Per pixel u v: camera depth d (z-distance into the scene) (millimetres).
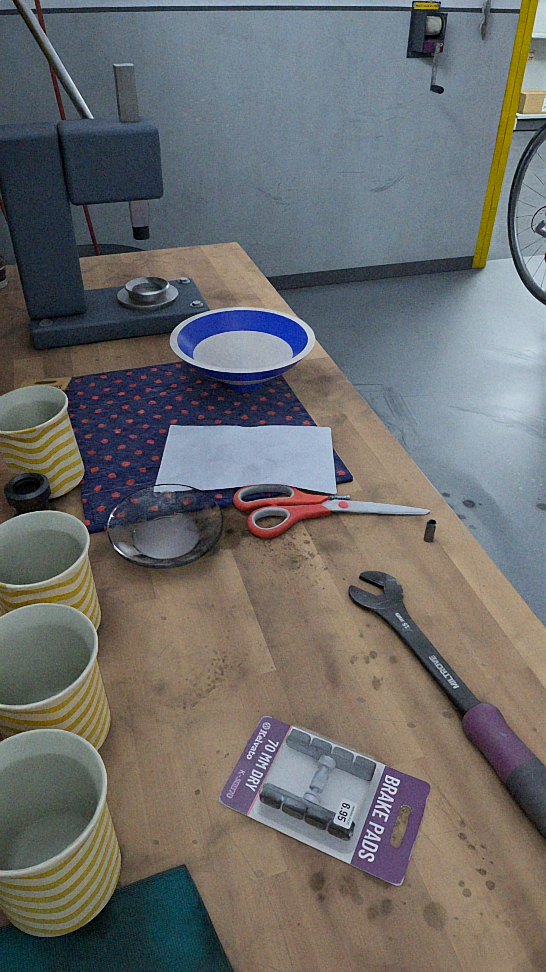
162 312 1036
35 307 992
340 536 690
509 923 409
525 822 460
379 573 642
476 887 426
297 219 3267
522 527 2040
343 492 747
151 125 892
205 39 2676
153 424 842
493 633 592
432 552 673
